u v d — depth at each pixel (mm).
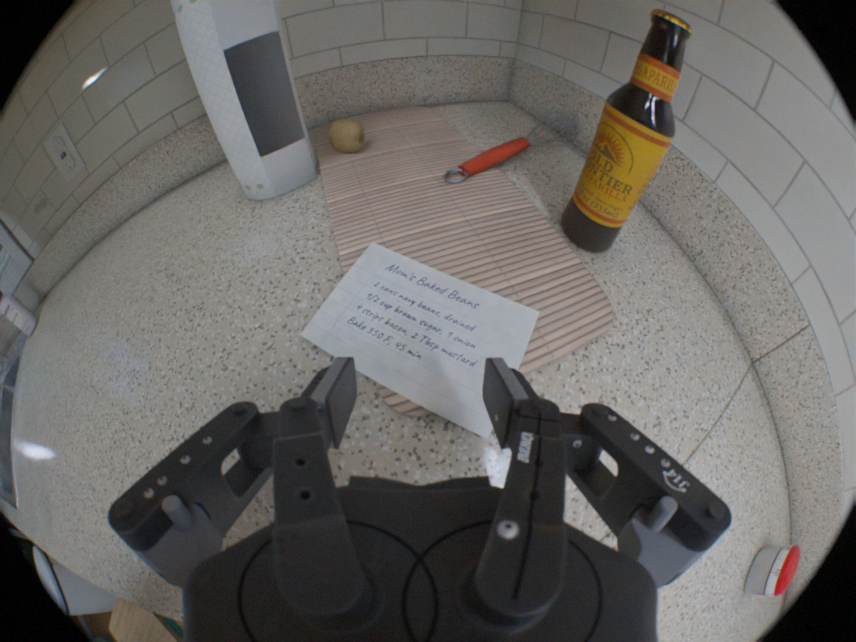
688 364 180
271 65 166
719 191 172
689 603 63
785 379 119
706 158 175
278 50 158
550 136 376
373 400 176
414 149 325
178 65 187
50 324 199
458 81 402
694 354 185
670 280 228
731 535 86
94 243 292
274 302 215
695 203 211
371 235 244
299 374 184
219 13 92
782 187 91
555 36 272
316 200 281
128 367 178
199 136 301
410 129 360
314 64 304
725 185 166
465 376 179
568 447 71
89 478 106
